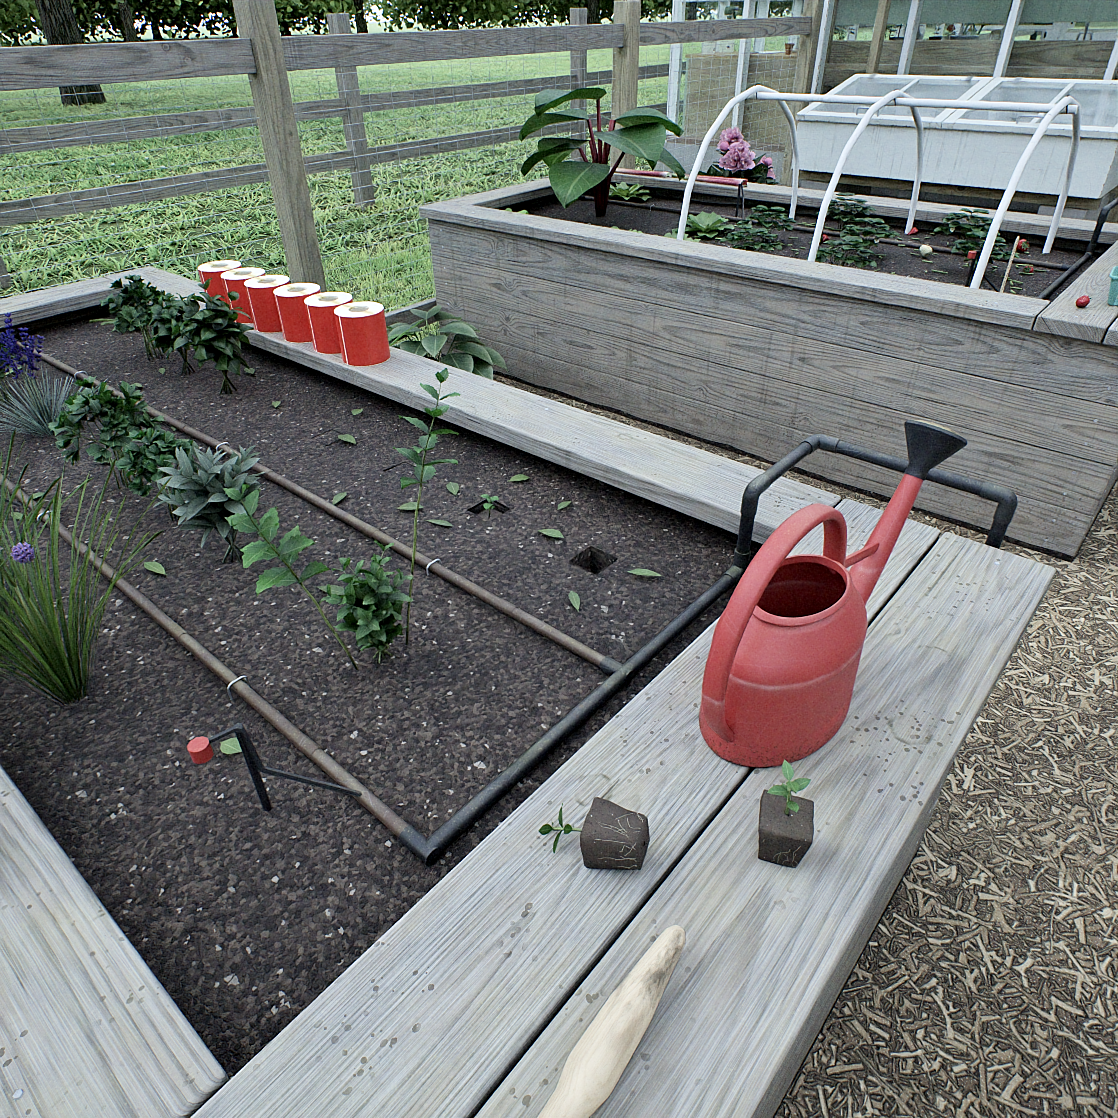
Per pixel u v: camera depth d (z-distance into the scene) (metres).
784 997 0.567
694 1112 0.509
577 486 1.341
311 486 1.358
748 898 0.631
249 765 0.760
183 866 0.750
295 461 1.441
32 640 0.902
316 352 1.684
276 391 1.717
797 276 2.121
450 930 0.614
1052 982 1.150
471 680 0.957
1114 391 1.780
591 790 0.722
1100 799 1.412
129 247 4.953
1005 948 1.193
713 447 2.578
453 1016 0.561
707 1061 0.534
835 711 0.743
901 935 1.213
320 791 0.824
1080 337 1.757
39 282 4.288
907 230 2.765
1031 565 0.997
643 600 1.083
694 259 2.301
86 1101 0.521
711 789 0.720
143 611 1.085
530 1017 0.560
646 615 1.059
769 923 0.614
